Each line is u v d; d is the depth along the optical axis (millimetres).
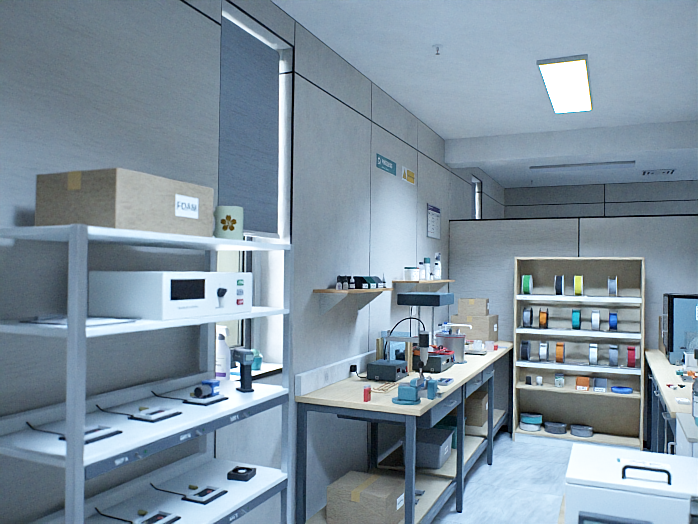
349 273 3782
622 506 1527
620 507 1529
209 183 2463
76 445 1331
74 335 1332
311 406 3092
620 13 2982
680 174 7707
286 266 2226
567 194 8806
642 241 5332
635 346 5169
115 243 1850
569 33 3245
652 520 1498
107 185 1501
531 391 5679
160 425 1659
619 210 8512
